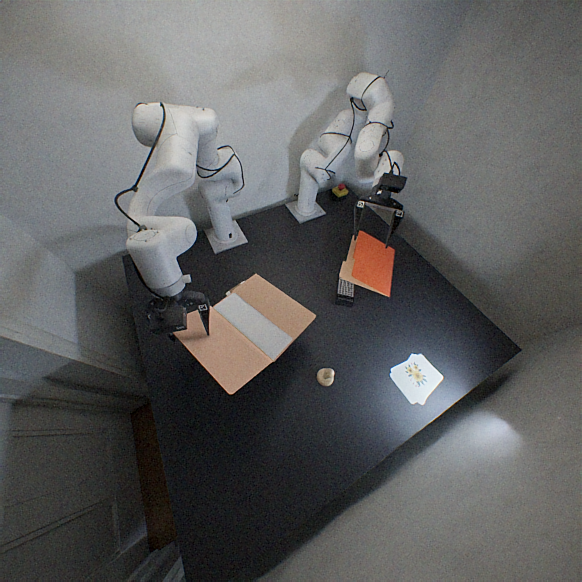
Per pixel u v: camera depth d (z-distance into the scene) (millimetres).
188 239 499
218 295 973
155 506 1271
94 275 1138
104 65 634
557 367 769
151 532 1216
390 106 787
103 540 969
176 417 729
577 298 1020
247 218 1233
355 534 552
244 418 734
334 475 666
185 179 523
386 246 681
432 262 1606
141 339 860
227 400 760
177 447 688
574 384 621
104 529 994
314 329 906
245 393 774
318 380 796
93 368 959
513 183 1068
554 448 455
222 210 967
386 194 685
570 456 417
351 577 440
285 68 838
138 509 1220
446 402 781
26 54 563
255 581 602
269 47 770
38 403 898
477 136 1122
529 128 958
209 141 652
